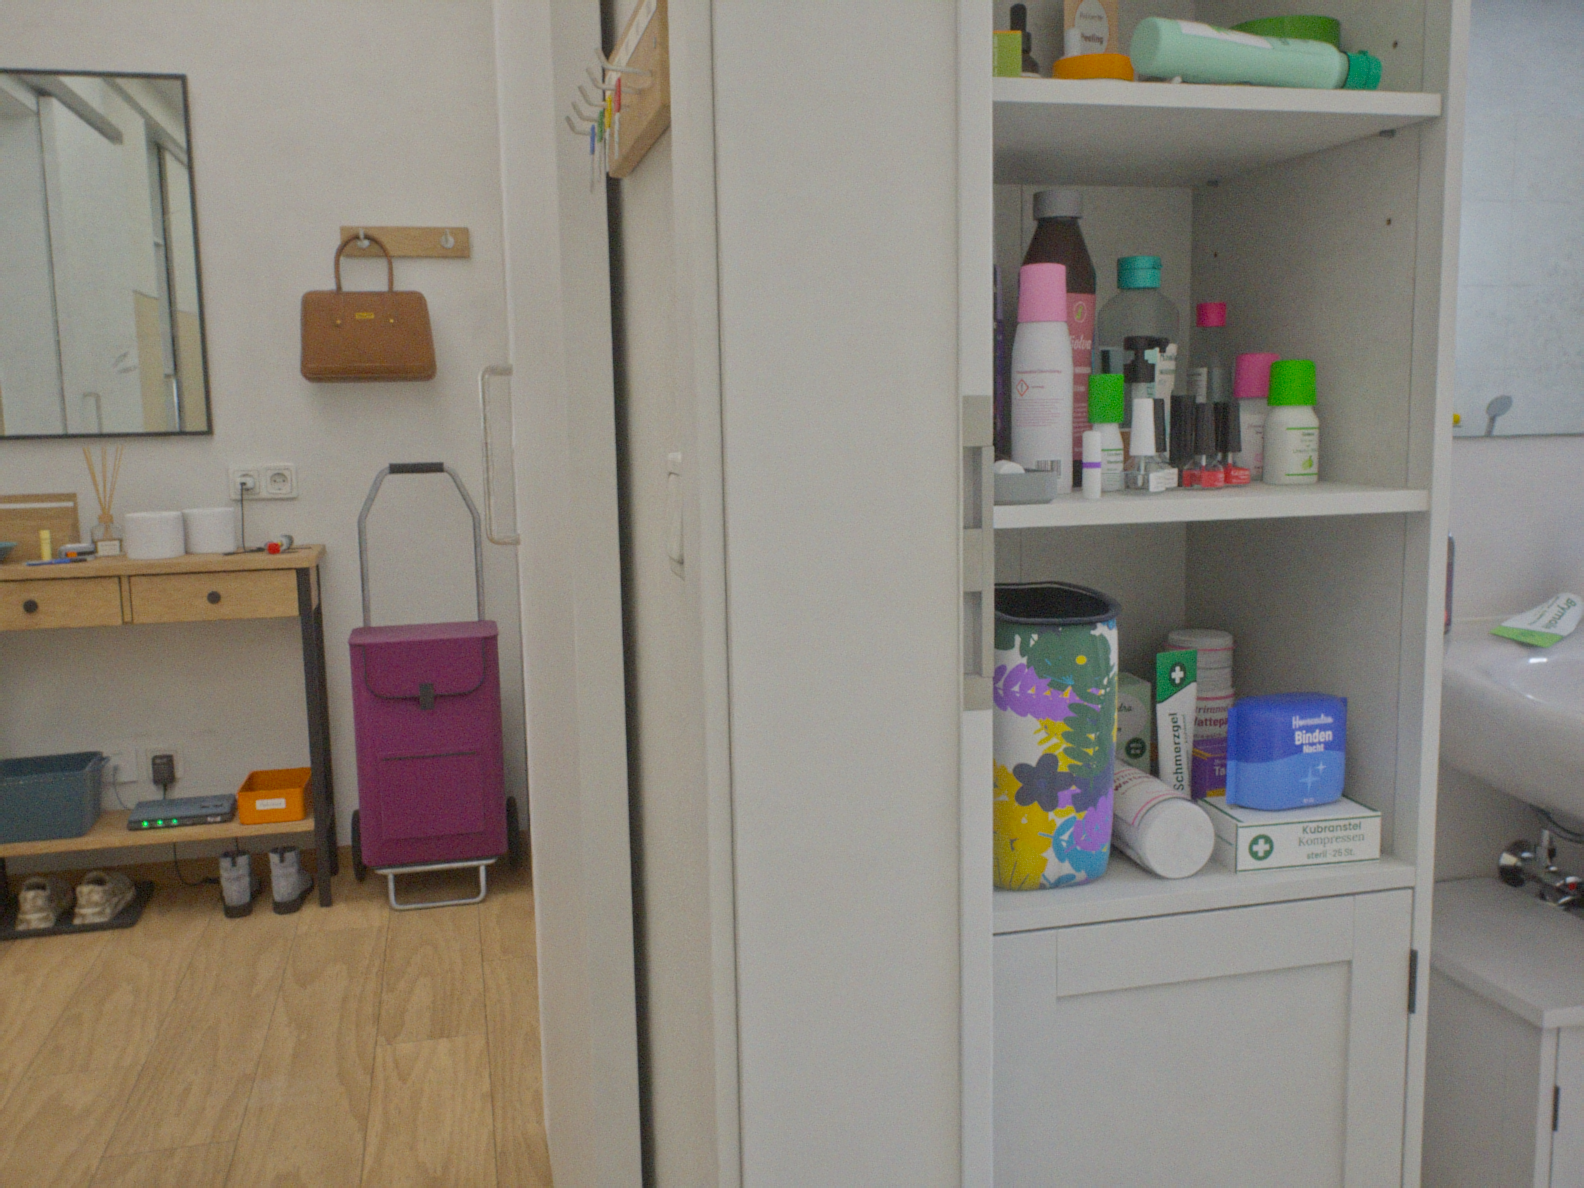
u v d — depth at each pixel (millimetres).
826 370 812
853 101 796
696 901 893
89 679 3332
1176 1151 1077
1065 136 1076
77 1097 2378
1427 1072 1391
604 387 1187
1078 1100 1051
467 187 3396
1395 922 1093
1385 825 1125
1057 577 1380
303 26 3266
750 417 805
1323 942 1080
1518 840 1565
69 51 3158
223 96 3244
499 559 3525
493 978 2839
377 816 3192
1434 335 1041
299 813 3232
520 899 3286
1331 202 1152
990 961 902
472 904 3258
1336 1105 1107
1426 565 1062
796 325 805
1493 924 1416
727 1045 858
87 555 3121
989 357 850
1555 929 1400
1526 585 1528
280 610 3150
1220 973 1061
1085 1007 1043
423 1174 2122
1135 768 1155
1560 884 1494
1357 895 1083
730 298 794
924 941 872
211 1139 2235
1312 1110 1103
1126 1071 1058
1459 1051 1344
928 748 857
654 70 883
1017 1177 1041
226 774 3433
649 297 1066
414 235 3366
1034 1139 1041
